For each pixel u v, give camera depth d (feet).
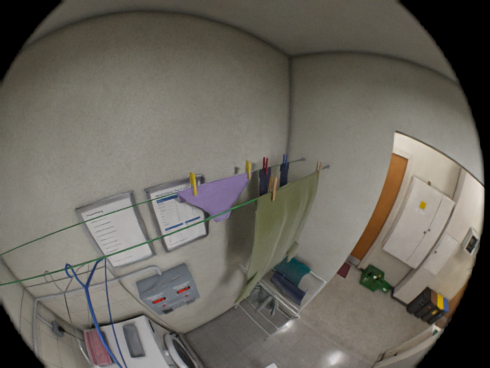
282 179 2.444
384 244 3.942
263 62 1.797
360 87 1.316
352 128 1.742
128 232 1.565
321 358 2.173
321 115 2.128
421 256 1.994
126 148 1.266
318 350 2.549
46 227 0.748
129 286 1.789
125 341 1.310
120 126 1.136
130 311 1.905
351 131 1.776
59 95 0.508
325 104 1.977
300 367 2.105
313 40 1.217
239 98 1.857
